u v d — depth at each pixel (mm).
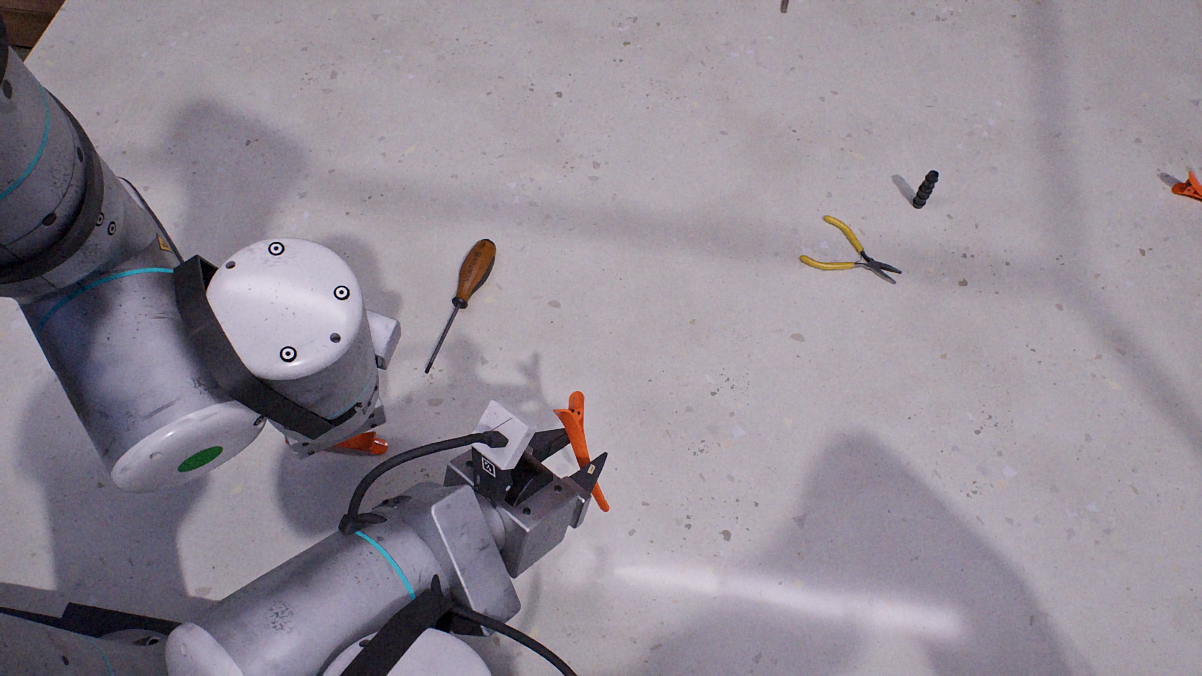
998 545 829
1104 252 989
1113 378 912
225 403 523
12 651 531
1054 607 800
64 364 518
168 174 1077
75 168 430
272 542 847
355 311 535
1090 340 934
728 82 1131
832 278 980
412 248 1014
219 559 840
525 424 559
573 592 817
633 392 917
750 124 1095
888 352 933
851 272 984
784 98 1115
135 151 1096
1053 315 950
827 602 807
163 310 532
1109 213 1015
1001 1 1193
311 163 1080
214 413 515
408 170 1071
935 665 778
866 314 956
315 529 852
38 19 2106
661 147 1080
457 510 534
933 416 895
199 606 818
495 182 1059
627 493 863
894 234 1008
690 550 834
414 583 520
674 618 803
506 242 1015
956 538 833
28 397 930
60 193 421
